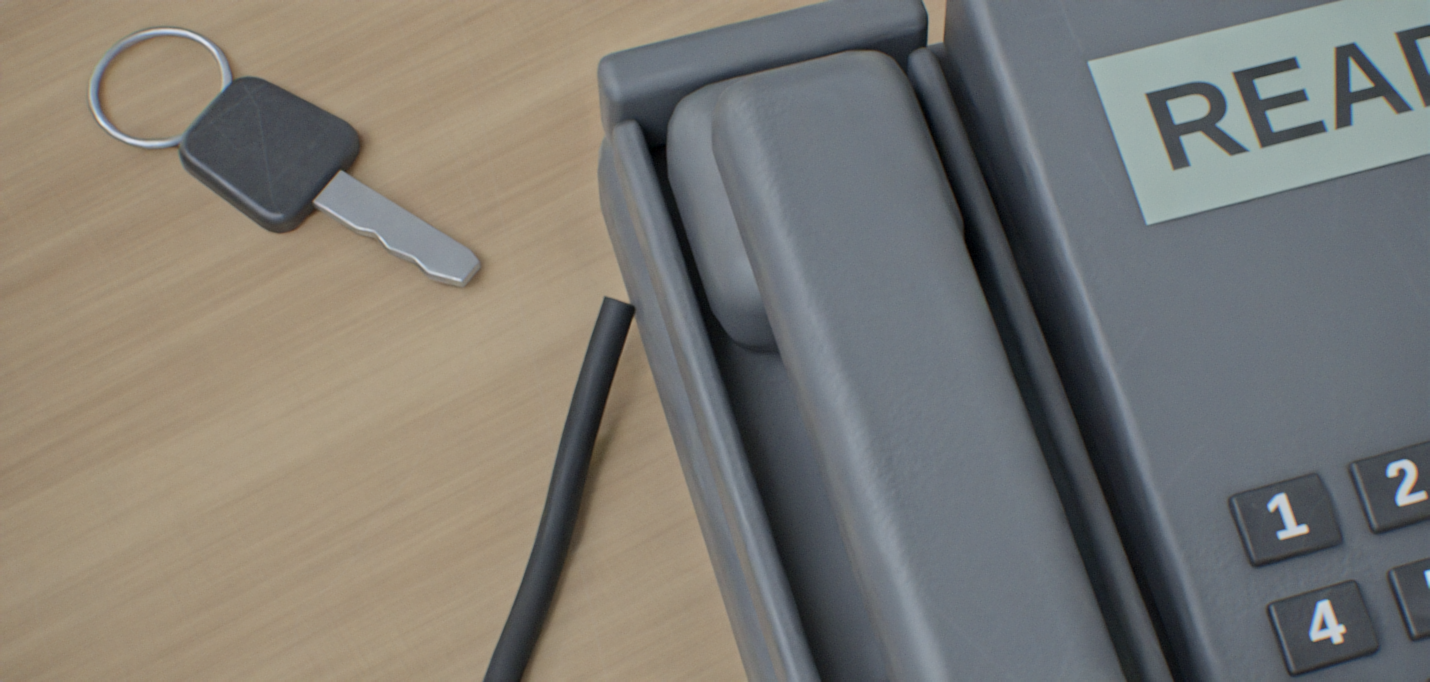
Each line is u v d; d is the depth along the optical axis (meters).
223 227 0.579
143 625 0.541
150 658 0.538
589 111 0.590
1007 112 0.524
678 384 0.531
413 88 0.593
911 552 0.466
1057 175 0.518
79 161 0.586
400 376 0.563
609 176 0.552
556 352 0.565
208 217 0.580
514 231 0.578
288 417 0.560
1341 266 0.513
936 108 0.537
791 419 0.524
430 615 0.541
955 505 0.469
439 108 0.591
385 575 0.545
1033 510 0.469
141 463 0.556
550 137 0.587
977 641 0.459
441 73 0.594
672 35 0.598
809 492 0.518
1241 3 0.530
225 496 0.553
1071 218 0.515
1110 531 0.498
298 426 0.559
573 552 0.546
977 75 0.536
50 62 0.597
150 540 0.549
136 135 0.589
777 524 0.515
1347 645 0.485
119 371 0.565
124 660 0.538
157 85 0.594
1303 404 0.503
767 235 0.494
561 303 0.570
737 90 0.507
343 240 0.577
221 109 0.584
